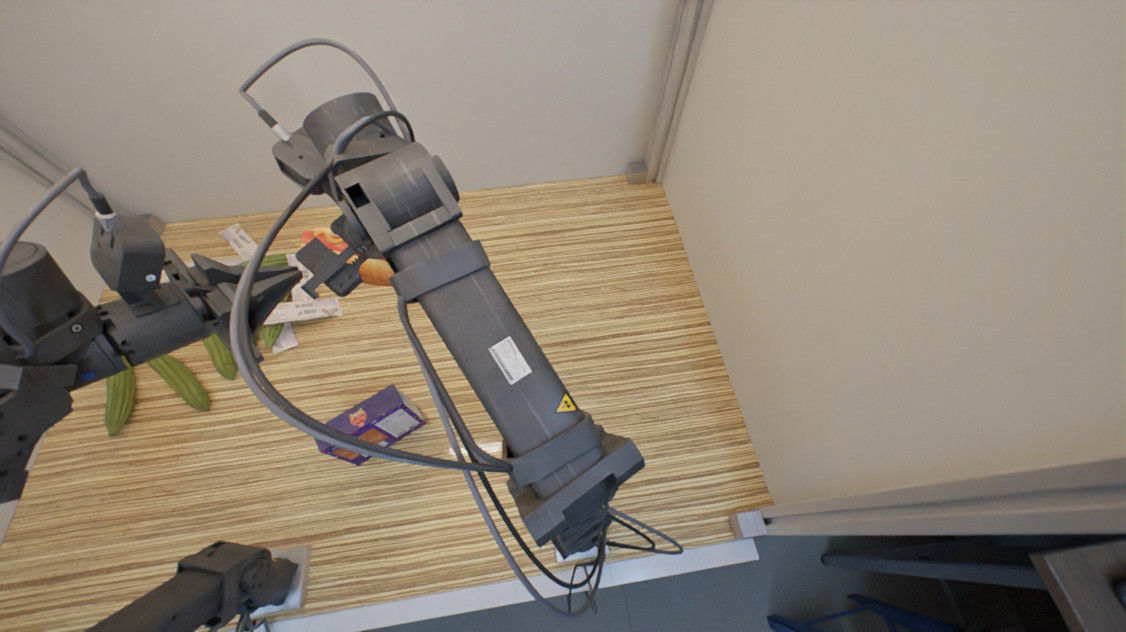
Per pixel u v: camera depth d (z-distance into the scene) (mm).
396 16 662
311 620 622
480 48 723
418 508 689
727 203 716
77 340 317
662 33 747
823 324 519
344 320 845
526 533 674
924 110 359
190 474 711
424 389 781
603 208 982
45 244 777
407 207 276
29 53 633
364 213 264
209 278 399
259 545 663
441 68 743
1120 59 242
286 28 654
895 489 393
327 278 408
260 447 731
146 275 323
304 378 789
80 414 755
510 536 672
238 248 902
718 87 695
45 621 617
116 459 721
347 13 649
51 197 263
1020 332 310
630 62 785
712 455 731
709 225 795
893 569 1069
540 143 915
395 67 730
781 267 589
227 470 714
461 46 716
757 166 614
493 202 988
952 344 362
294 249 923
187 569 499
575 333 835
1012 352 317
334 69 718
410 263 269
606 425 753
